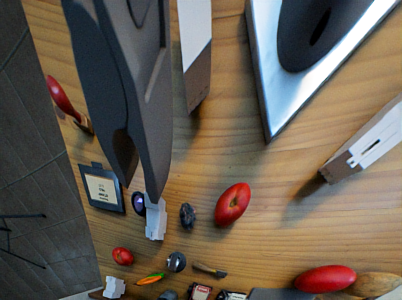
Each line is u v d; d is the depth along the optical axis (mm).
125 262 374
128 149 213
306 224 280
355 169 211
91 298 469
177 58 251
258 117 247
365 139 197
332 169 228
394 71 219
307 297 333
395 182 247
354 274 262
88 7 126
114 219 377
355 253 286
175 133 276
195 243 339
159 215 285
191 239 338
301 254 300
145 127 157
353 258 289
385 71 220
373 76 222
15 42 918
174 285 416
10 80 989
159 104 169
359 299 316
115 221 378
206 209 304
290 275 321
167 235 351
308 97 224
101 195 345
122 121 161
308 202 268
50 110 979
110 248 423
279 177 263
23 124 1058
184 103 262
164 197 318
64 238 1376
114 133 181
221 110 253
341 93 228
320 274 273
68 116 319
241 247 317
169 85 177
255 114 246
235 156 265
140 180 320
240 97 245
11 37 916
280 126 234
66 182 1128
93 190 346
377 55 218
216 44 238
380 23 212
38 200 1269
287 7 203
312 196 264
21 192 1283
